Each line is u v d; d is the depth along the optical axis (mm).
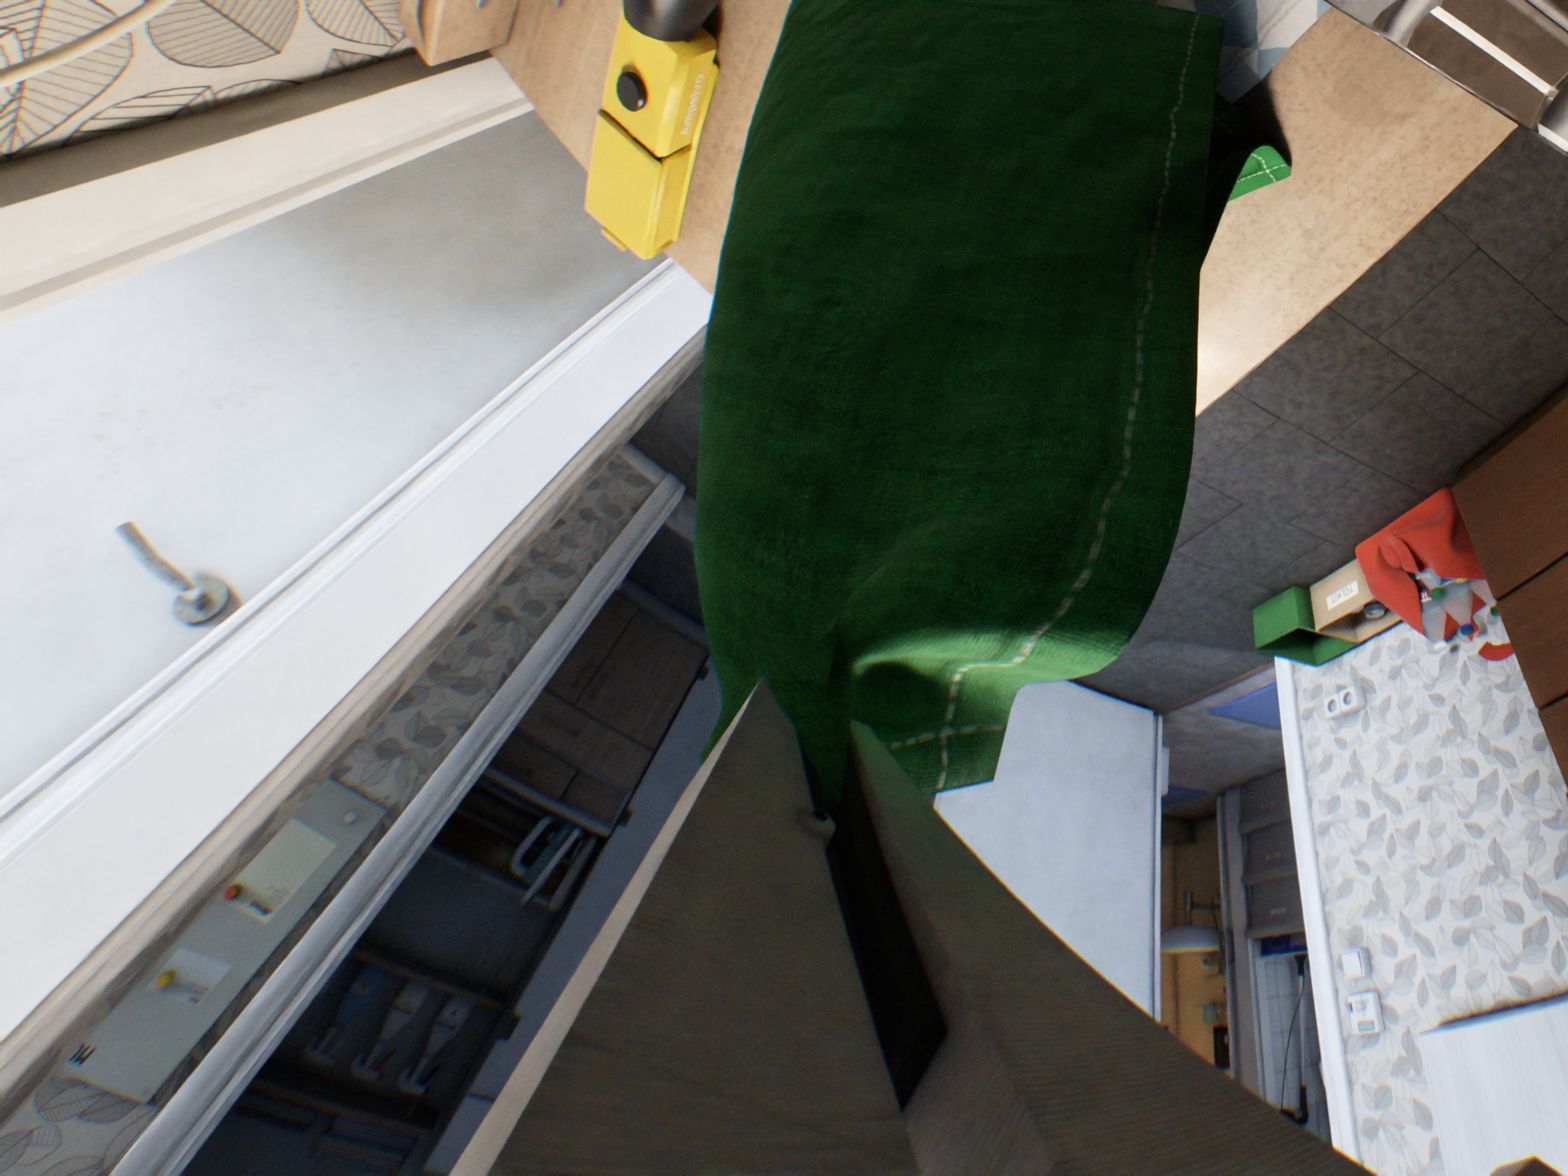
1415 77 229
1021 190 93
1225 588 1456
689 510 1174
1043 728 1318
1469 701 1102
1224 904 1482
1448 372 1315
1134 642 1508
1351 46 222
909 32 120
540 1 161
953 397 59
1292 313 249
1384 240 246
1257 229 236
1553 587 960
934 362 62
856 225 74
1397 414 1330
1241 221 234
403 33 114
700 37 170
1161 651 1538
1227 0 207
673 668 1108
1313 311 250
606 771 655
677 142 175
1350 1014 511
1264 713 1749
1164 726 1733
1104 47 137
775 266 64
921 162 89
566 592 653
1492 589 1044
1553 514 1091
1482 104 236
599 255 790
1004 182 93
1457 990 502
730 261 65
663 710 959
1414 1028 456
